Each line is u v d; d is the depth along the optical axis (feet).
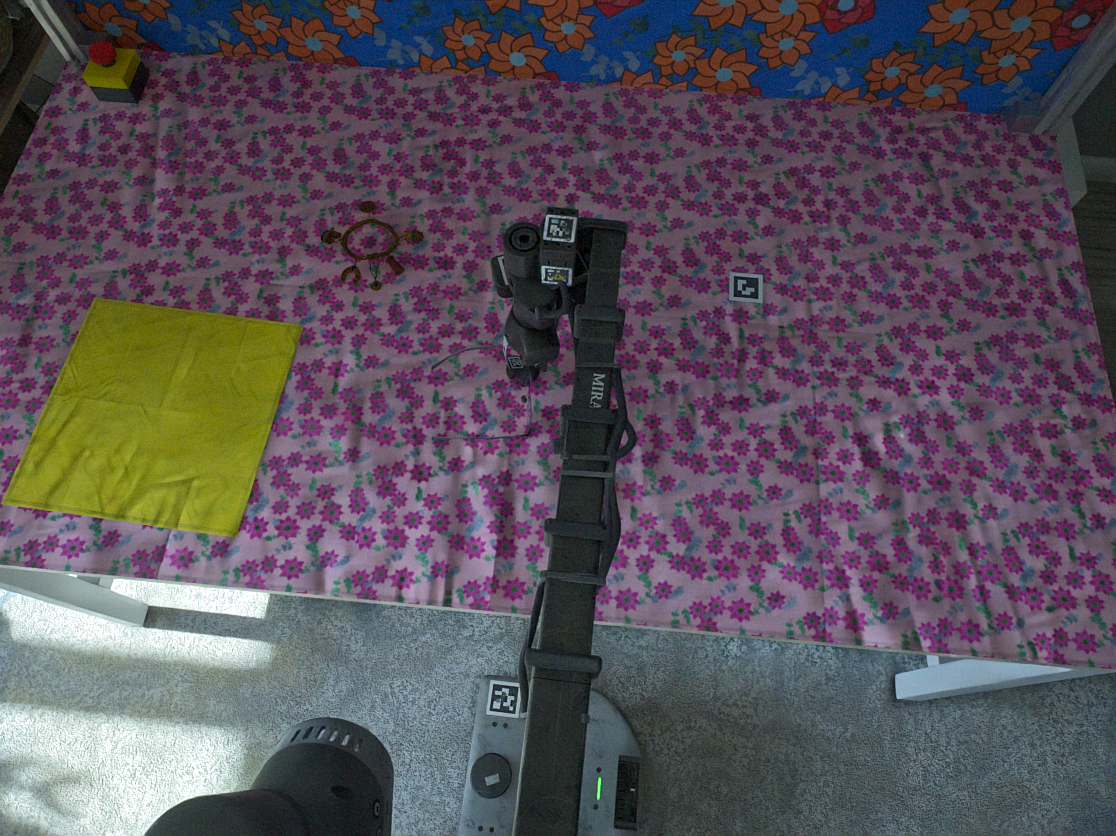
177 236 3.925
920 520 3.366
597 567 2.066
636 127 4.249
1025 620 3.198
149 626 5.397
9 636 5.359
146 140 4.175
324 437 3.492
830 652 5.377
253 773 5.031
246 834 0.839
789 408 3.575
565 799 1.832
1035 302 3.822
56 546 3.279
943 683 4.601
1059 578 3.270
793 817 4.962
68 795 4.966
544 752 1.873
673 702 5.234
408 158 4.144
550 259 2.479
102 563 3.252
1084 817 4.979
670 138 4.220
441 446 3.481
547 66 4.295
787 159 4.170
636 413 3.557
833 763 5.093
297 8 4.095
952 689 4.496
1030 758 5.117
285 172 4.097
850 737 5.158
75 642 5.348
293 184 4.066
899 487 3.426
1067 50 3.909
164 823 0.842
